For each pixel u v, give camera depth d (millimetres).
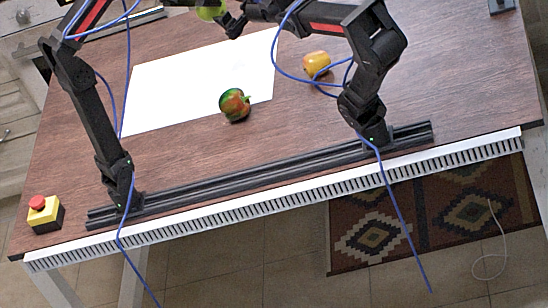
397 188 3598
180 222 2692
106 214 2797
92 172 2942
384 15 2238
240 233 3739
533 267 3197
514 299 3149
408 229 3465
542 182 2610
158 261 3799
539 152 2546
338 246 3529
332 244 3546
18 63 3616
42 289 2942
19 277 4015
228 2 3233
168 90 3057
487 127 2509
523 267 3210
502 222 3344
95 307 3765
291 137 2737
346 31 2228
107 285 3815
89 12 2456
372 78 2326
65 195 2921
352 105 2476
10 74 3699
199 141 2861
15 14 3485
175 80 3075
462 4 2829
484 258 3285
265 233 3695
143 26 3317
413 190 3566
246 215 2670
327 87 2812
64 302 2975
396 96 2692
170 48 3188
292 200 2632
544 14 3480
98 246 2762
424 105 2635
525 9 3471
